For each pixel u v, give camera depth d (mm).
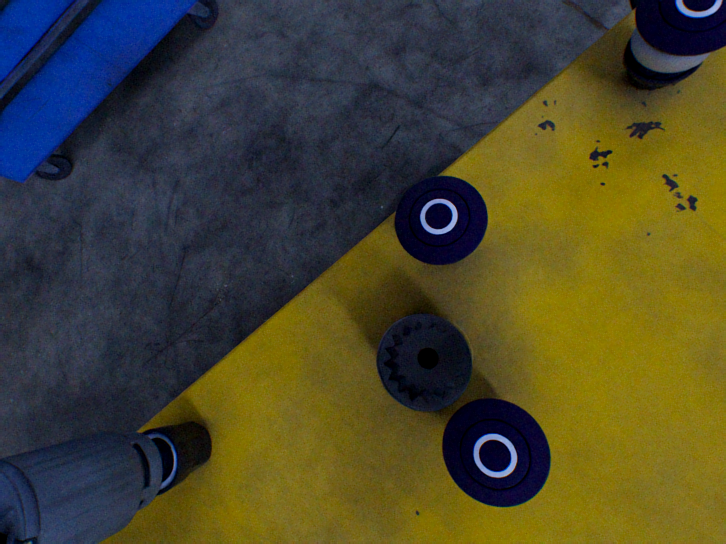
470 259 188
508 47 1156
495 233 186
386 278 199
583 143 180
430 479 179
